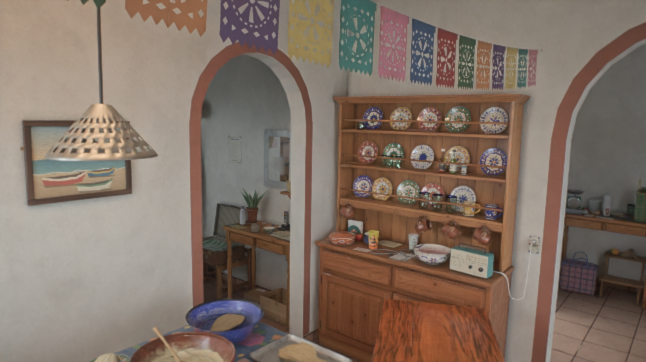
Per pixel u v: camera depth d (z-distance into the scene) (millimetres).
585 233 5183
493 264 3051
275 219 4479
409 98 3166
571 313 4356
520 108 2850
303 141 3443
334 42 3585
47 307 2107
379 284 3250
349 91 3776
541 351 2960
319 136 3552
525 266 2984
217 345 1923
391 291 3190
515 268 3027
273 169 4419
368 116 3637
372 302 3278
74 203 2162
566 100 2742
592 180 5092
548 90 2803
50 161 2052
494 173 3005
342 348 3538
